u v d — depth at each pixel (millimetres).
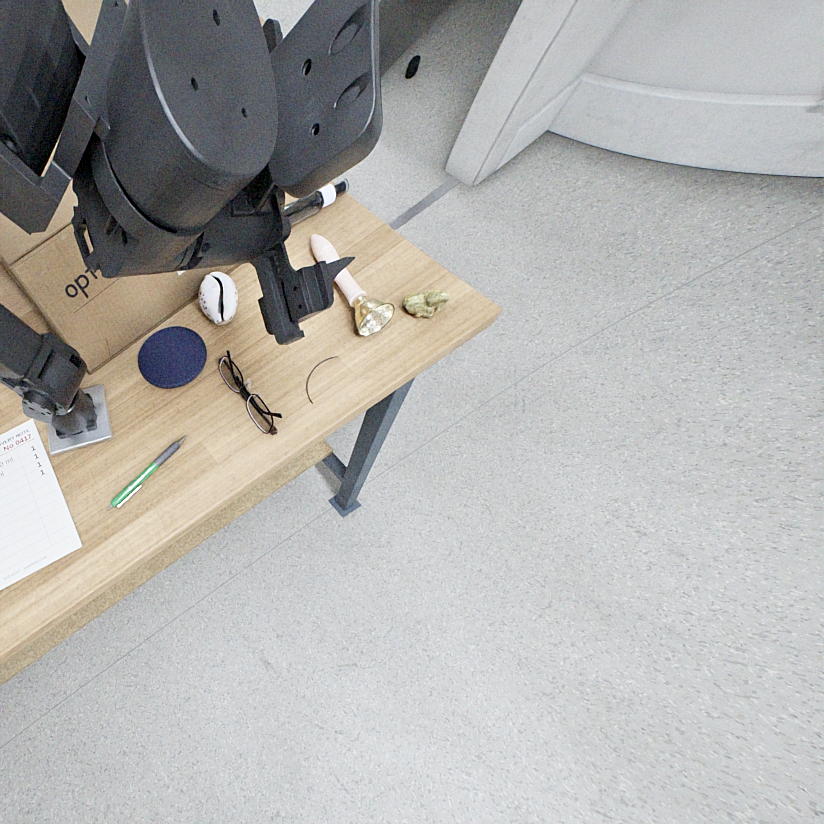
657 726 1147
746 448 1312
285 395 593
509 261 1609
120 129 187
